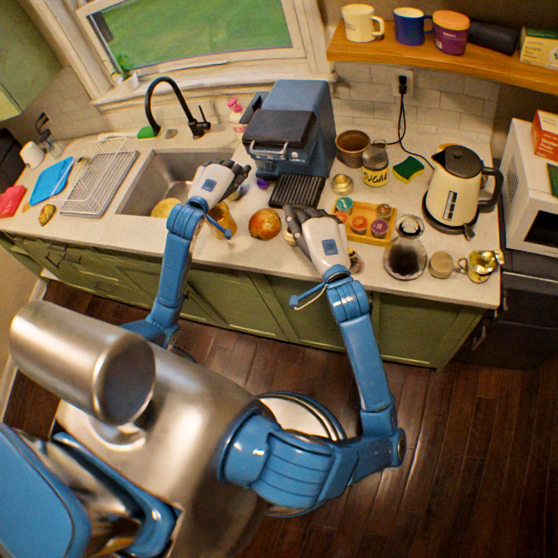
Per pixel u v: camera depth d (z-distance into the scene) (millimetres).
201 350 1984
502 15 701
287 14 1003
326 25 946
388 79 1059
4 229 1539
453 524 1271
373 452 723
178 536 429
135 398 393
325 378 1778
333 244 875
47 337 366
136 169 1429
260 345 1931
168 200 1516
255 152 895
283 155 933
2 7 932
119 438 491
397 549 1275
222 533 557
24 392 2078
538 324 1072
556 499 1185
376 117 1222
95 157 1529
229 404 530
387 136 1227
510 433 1416
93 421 503
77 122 1625
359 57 789
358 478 645
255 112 964
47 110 1559
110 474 474
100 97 1433
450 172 837
